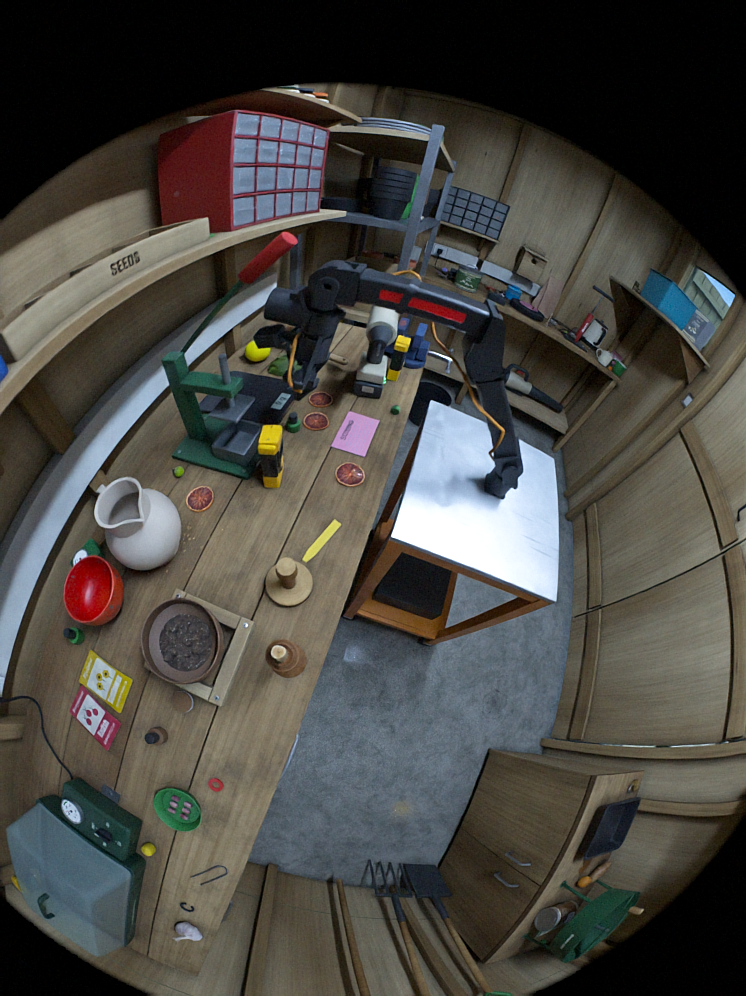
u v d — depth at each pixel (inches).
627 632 40.38
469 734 50.33
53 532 16.50
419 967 11.01
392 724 50.32
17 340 4.88
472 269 45.27
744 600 14.83
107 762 14.97
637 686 33.02
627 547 46.38
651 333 33.91
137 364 18.98
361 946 17.85
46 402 11.89
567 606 62.01
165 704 17.49
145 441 25.86
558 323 52.41
